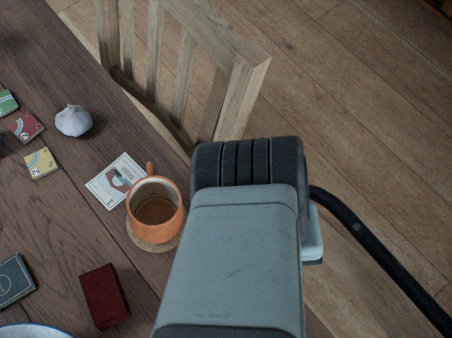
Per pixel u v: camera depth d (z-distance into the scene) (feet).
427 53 5.618
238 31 5.873
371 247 1.956
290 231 0.725
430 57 5.594
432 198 4.892
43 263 2.312
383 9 5.912
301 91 5.482
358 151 5.144
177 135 3.213
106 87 2.711
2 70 2.791
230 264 0.668
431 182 4.963
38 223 2.396
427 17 5.832
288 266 0.650
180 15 2.396
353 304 4.503
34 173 2.474
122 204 2.418
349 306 4.497
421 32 5.745
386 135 5.207
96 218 2.393
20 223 2.401
